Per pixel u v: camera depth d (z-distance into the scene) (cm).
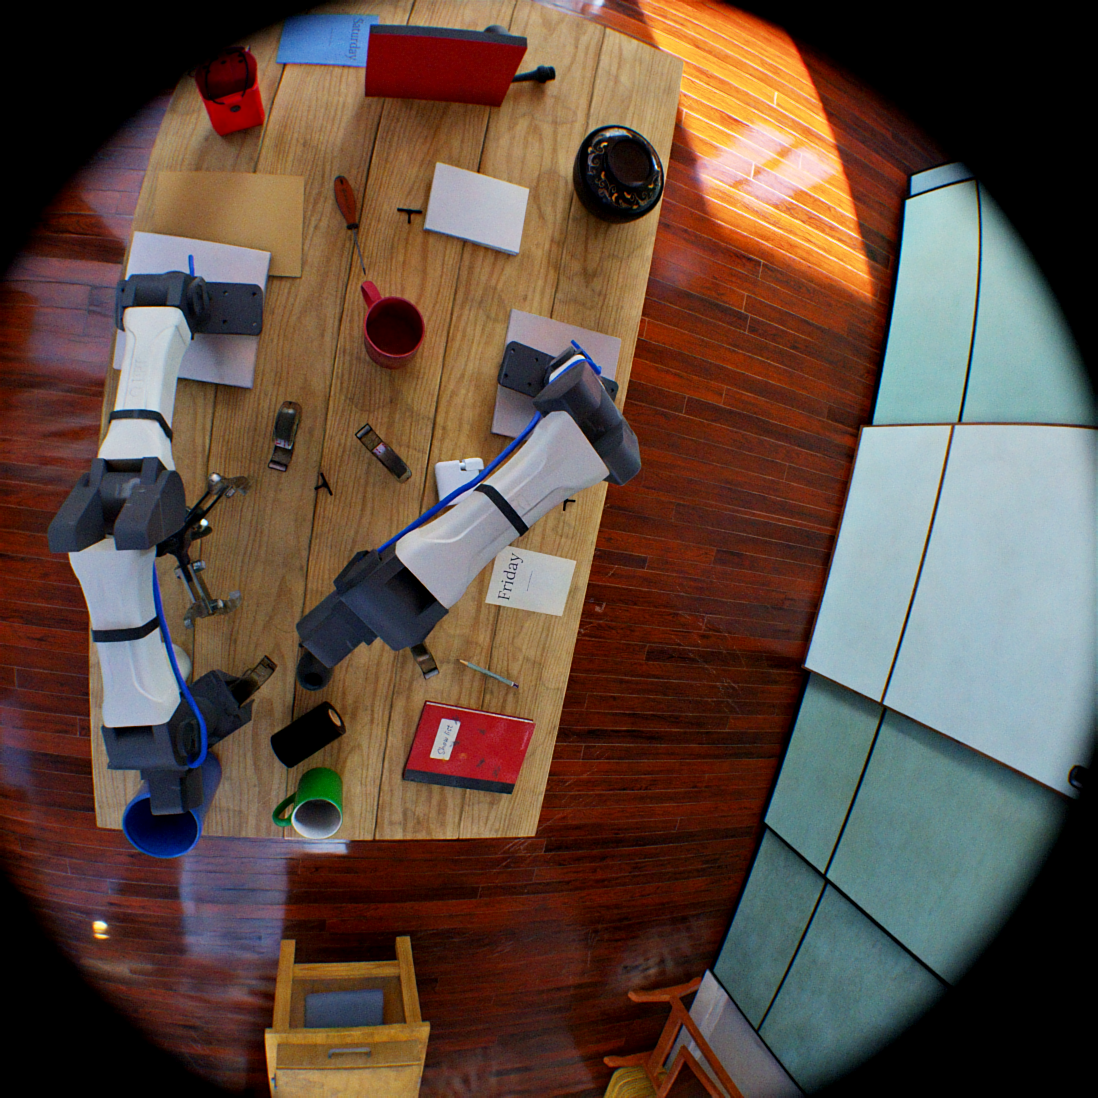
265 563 78.8
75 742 141.2
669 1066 250.2
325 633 47.1
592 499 92.0
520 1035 216.1
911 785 163.2
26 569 129.0
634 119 80.3
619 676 189.9
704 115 156.7
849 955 173.0
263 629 80.6
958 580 155.6
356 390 77.6
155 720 48.5
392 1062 139.8
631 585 183.7
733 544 192.6
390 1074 138.3
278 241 69.9
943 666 156.8
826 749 199.1
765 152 165.3
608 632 184.9
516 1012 211.9
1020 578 136.6
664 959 230.8
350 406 77.8
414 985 166.6
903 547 176.1
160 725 48.7
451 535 42.0
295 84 65.5
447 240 76.7
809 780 204.3
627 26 143.2
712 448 181.9
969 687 147.6
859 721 187.1
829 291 183.5
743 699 209.3
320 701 85.4
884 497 185.5
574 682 185.0
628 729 195.8
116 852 150.6
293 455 76.9
